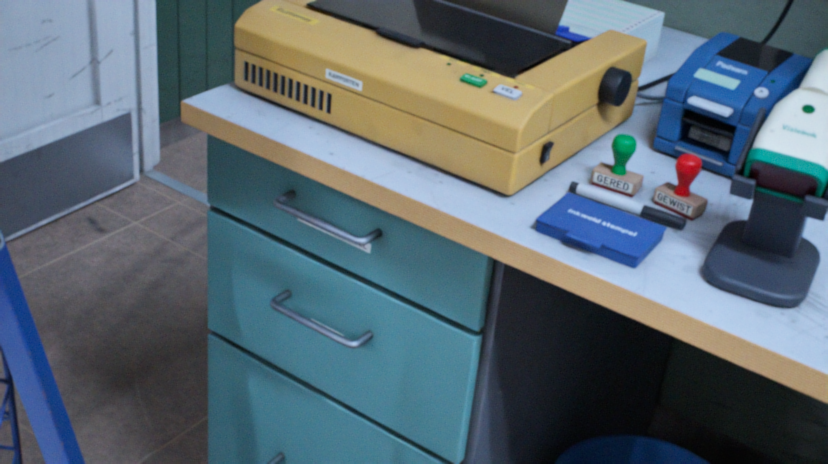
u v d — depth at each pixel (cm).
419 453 131.8
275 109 129.5
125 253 237.1
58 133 237.0
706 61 125.7
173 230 247.3
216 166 134.3
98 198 254.6
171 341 211.4
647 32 152.2
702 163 125.3
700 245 110.3
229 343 146.9
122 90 248.9
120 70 246.1
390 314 125.9
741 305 101.2
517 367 130.0
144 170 269.4
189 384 200.6
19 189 233.0
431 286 120.4
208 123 127.7
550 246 107.3
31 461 179.7
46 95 232.2
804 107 99.3
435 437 129.0
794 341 96.8
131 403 194.5
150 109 263.4
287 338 138.5
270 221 132.2
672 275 104.7
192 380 201.7
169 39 271.8
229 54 292.2
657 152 128.9
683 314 99.1
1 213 231.1
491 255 109.8
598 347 154.3
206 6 278.6
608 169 119.1
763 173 98.6
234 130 125.5
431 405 127.4
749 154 98.1
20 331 118.4
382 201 115.9
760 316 99.8
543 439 148.6
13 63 222.0
